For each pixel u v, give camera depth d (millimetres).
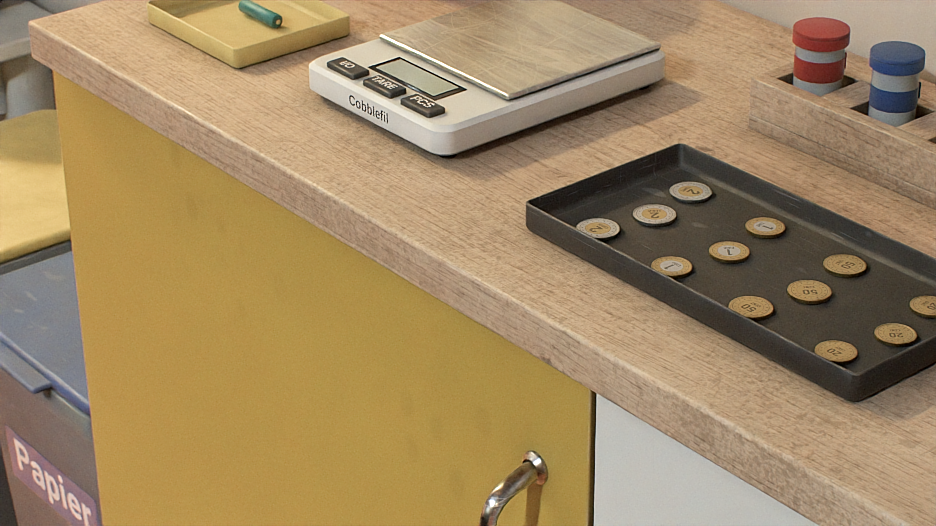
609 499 1202
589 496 1219
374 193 1309
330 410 1422
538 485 1254
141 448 1679
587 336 1152
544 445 1236
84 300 1677
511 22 1472
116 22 1563
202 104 1430
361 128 1394
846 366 1116
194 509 1637
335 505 1458
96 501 1917
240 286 1467
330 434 1432
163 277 1556
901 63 1292
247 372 1499
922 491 1019
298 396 1451
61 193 2187
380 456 1389
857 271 1201
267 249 1421
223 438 1560
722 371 1119
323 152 1362
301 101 1433
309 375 1430
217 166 1409
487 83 1379
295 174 1335
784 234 1249
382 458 1388
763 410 1084
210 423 1570
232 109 1423
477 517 1318
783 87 1356
